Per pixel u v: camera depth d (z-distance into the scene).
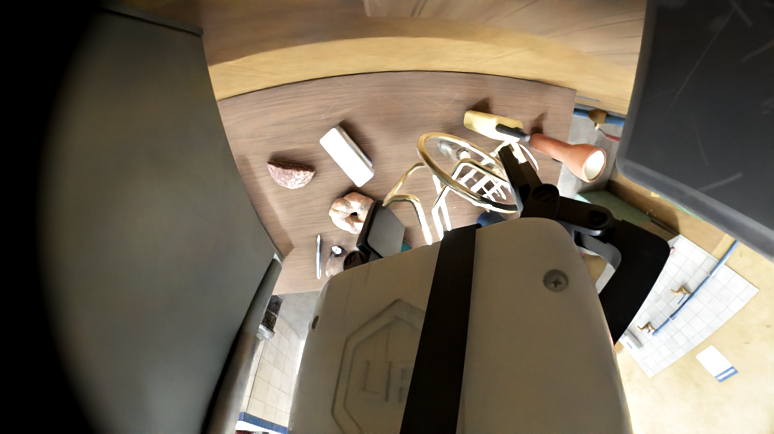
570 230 0.071
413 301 0.053
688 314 1.052
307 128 0.304
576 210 0.071
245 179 0.306
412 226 0.469
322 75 0.254
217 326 0.056
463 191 0.097
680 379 1.028
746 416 0.496
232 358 0.057
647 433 1.184
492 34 0.118
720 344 0.791
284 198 0.351
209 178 0.063
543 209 0.072
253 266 0.089
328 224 0.408
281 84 0.255
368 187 0.394
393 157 0.378
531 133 0.427
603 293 0.050
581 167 0.298
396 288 0.059
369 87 0.302
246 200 0.090
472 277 0.051
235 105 0.241
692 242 1.046
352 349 0.051
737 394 0.598
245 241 0.086
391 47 0.153
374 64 0.228
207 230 0.061
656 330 1.270
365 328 0.055
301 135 0.307
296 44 0.104
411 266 0.062
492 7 0.051
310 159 0.332
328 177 0.360
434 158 0.401
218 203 0.068
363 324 0.055
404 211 0.444
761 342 0.543
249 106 0.251
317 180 0.356
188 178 0.052
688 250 1.077
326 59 0.164
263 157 0.301
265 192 0.332
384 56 0.187
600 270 1.980
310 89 0.274
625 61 0.077
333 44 0.122
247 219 0.089
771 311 0.520
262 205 0.341
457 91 0.344
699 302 0.978
